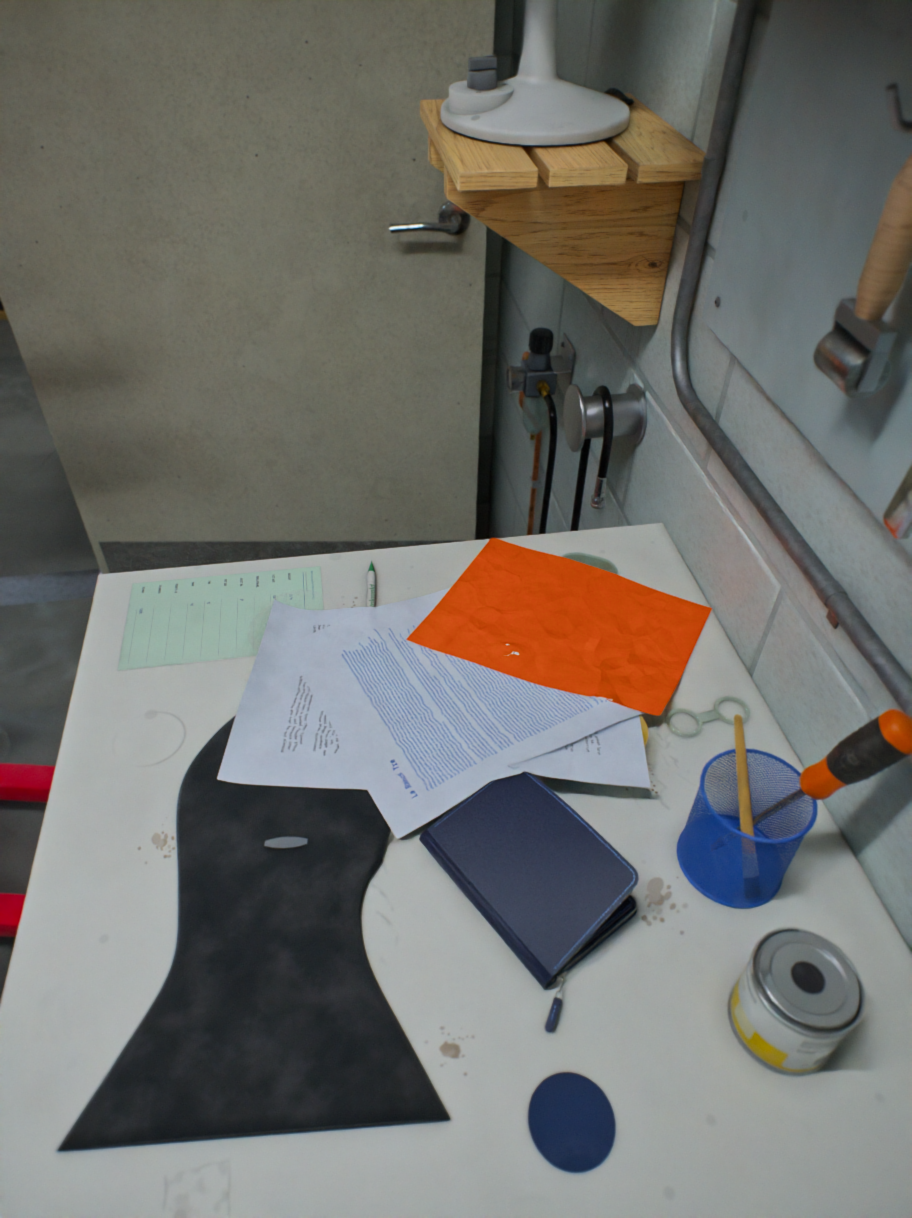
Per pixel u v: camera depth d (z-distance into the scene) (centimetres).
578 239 96.0
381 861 72.3
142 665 89.1
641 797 77.8
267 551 214.6
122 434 191.0
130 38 141.4
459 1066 61.0
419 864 72.5
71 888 70.7
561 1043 62.2
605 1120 58.4
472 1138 57.8
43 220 160.1
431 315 173.6
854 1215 55.2
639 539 105.9
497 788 74.7
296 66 144.2
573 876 66.8
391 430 191.6
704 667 89.9
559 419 153.5
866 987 65.6
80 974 65.6
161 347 177.2
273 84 145.9
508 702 84.3
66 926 68.3
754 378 79.8
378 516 208.0
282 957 65.9
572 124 88.8
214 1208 54.9
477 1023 63.1
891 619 66.2
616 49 110.2
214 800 76.1
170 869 72.0
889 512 55.9
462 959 66.6
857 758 61.7
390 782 77.6
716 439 88.1
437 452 195.8
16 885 168.8
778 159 72.6
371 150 152.9
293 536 211.6
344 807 75.8
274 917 68.2
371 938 67.7
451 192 90.5
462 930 68.3
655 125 95.4
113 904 69.7
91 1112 58.3
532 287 162.9
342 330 175.4
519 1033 62.6
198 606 95.9
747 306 79.8
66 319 172.9
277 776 78.1
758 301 77.8
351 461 197.0
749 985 59.5
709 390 92.9
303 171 155.0
